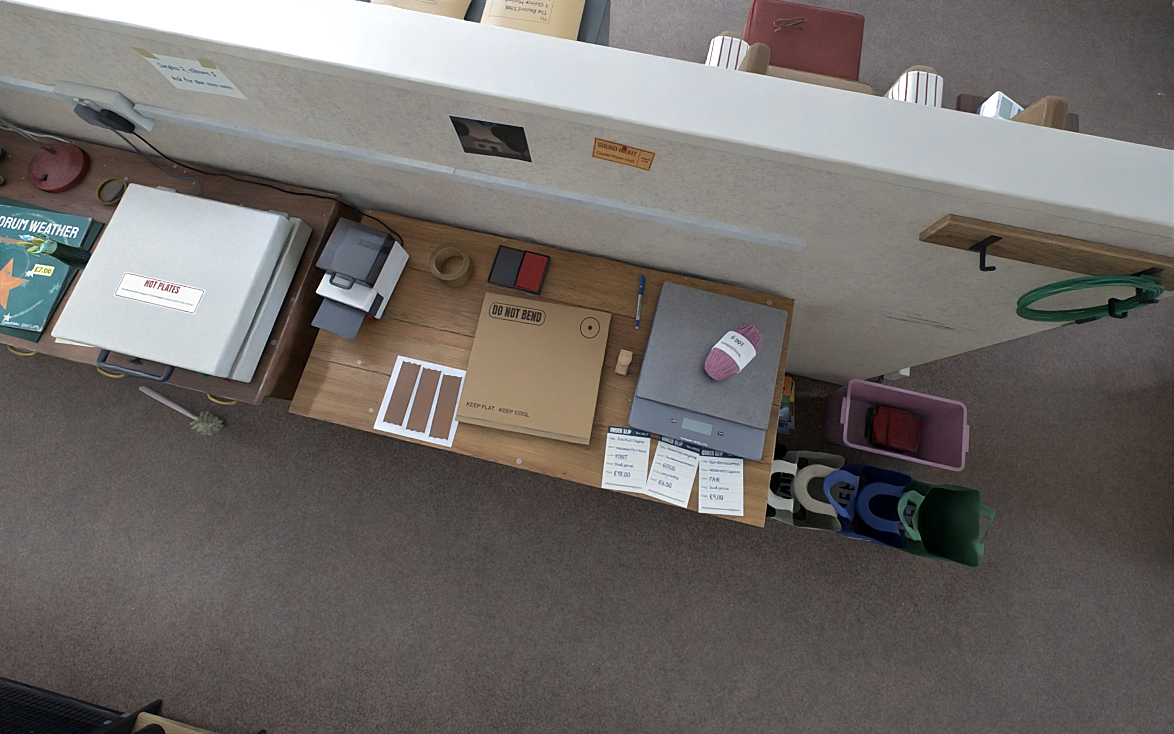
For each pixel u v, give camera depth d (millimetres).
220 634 1656
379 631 1654
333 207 1164
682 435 1029
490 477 1777
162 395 1862
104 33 788
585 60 716
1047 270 818
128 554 1722
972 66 2207
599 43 860
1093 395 1833
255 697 1608
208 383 1058
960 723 1573
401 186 1077
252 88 842
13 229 1144
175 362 949
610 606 1667
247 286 987
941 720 1576
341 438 1816
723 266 1091
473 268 1156
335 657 1636
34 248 982
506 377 1074
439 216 1188
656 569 1695
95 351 1078
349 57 720
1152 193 654
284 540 1729
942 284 944
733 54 1503
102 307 979
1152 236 681
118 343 960
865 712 1583
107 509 1760
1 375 1887
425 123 823
